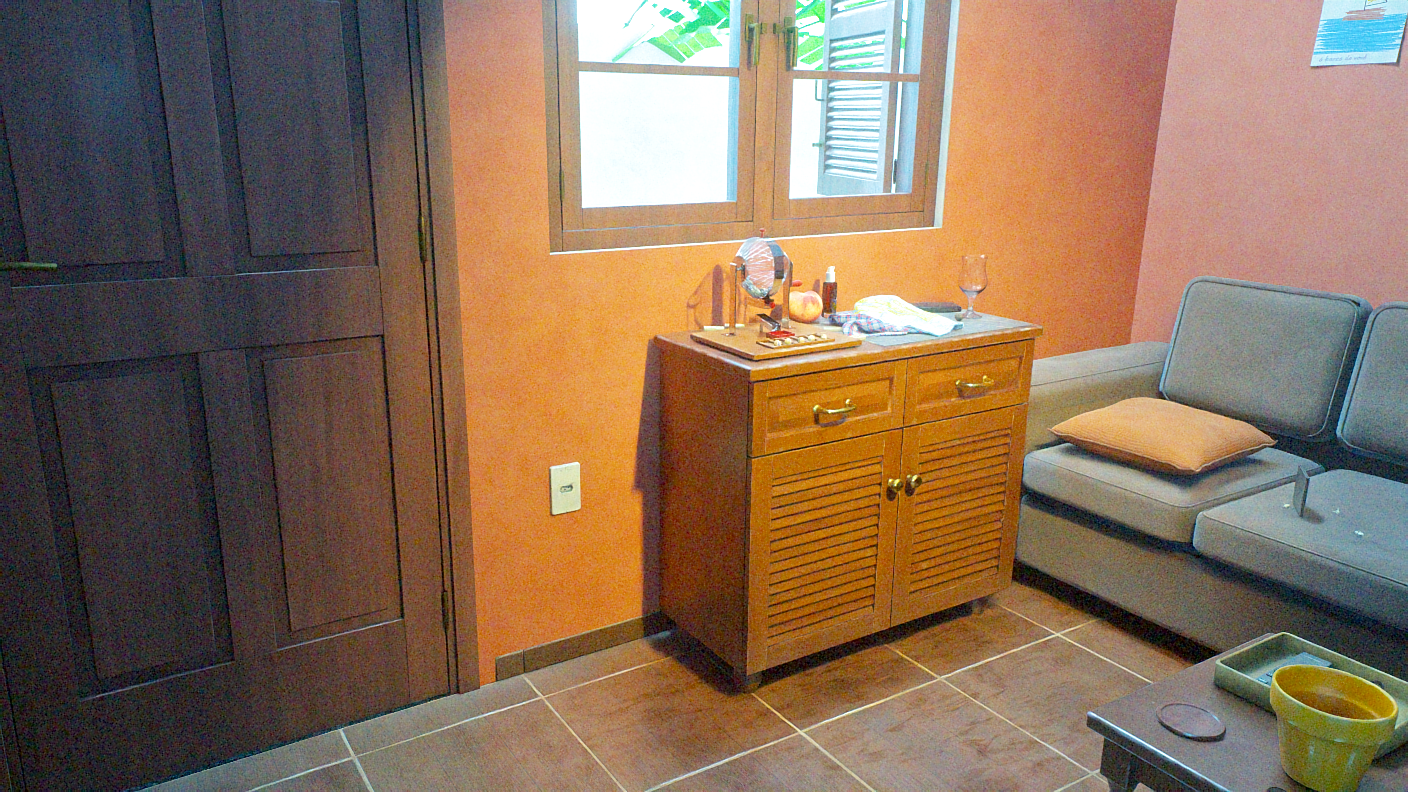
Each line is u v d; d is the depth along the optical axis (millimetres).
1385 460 2603
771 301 2346
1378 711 1420
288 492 2073
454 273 2135
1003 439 2606
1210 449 2538
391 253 2068
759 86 2480
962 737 2237
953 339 2402
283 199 1941
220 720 2105
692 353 2282
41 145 1727
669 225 2446
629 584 2580
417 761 2136
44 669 1910
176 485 1958
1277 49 2958
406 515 2215
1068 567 2783
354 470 2135
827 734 2240
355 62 1960
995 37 2817
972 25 2762
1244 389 2861
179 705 2054
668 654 2560
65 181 1755
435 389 2182
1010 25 2836
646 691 2397
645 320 2425
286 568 2107
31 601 1872
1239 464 2695
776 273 2281
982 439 2572
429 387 2176
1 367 1765
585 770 2110
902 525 2470
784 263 2360
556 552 2441
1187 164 3221
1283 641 1758
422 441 2195
